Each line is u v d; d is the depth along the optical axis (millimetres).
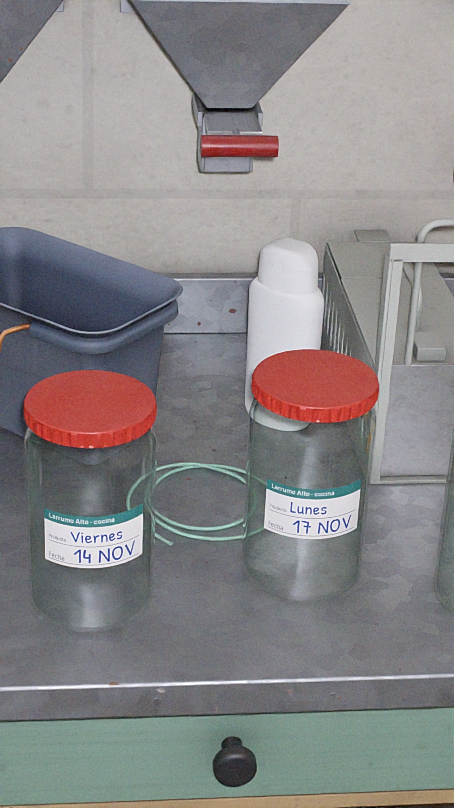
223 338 1500
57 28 1365
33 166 1426
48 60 1379
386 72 1414
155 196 1452
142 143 1425
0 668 1043
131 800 1152
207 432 1337
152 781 1145
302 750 1144
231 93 1244
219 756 1107
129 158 1431
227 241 1482
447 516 1234
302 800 1171
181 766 1140
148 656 1061
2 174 1427
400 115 1436
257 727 1129
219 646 1074
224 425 1349
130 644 1072
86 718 1109
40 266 1349
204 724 1122
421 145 1453
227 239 1481
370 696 1059
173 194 1453
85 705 1038
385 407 1237
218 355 1468
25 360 1258
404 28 1396
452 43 1407
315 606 1120
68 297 1339
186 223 1469
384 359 1216
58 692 1030
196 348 1479
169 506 1230
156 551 1173
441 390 1242
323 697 1055
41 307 1362
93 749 1124
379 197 1475
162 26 1180
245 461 1296
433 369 1231
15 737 1111
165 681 1038
